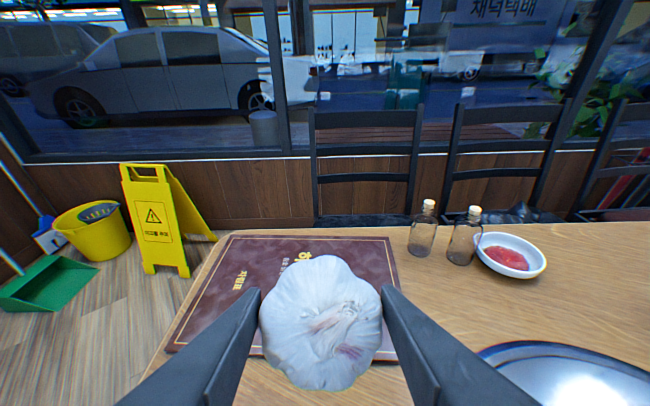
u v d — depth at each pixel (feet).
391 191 4.900
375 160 4.548
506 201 5.016
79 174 4.724
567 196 4.947
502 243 1.396
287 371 0.292
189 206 4.361
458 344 0.228
